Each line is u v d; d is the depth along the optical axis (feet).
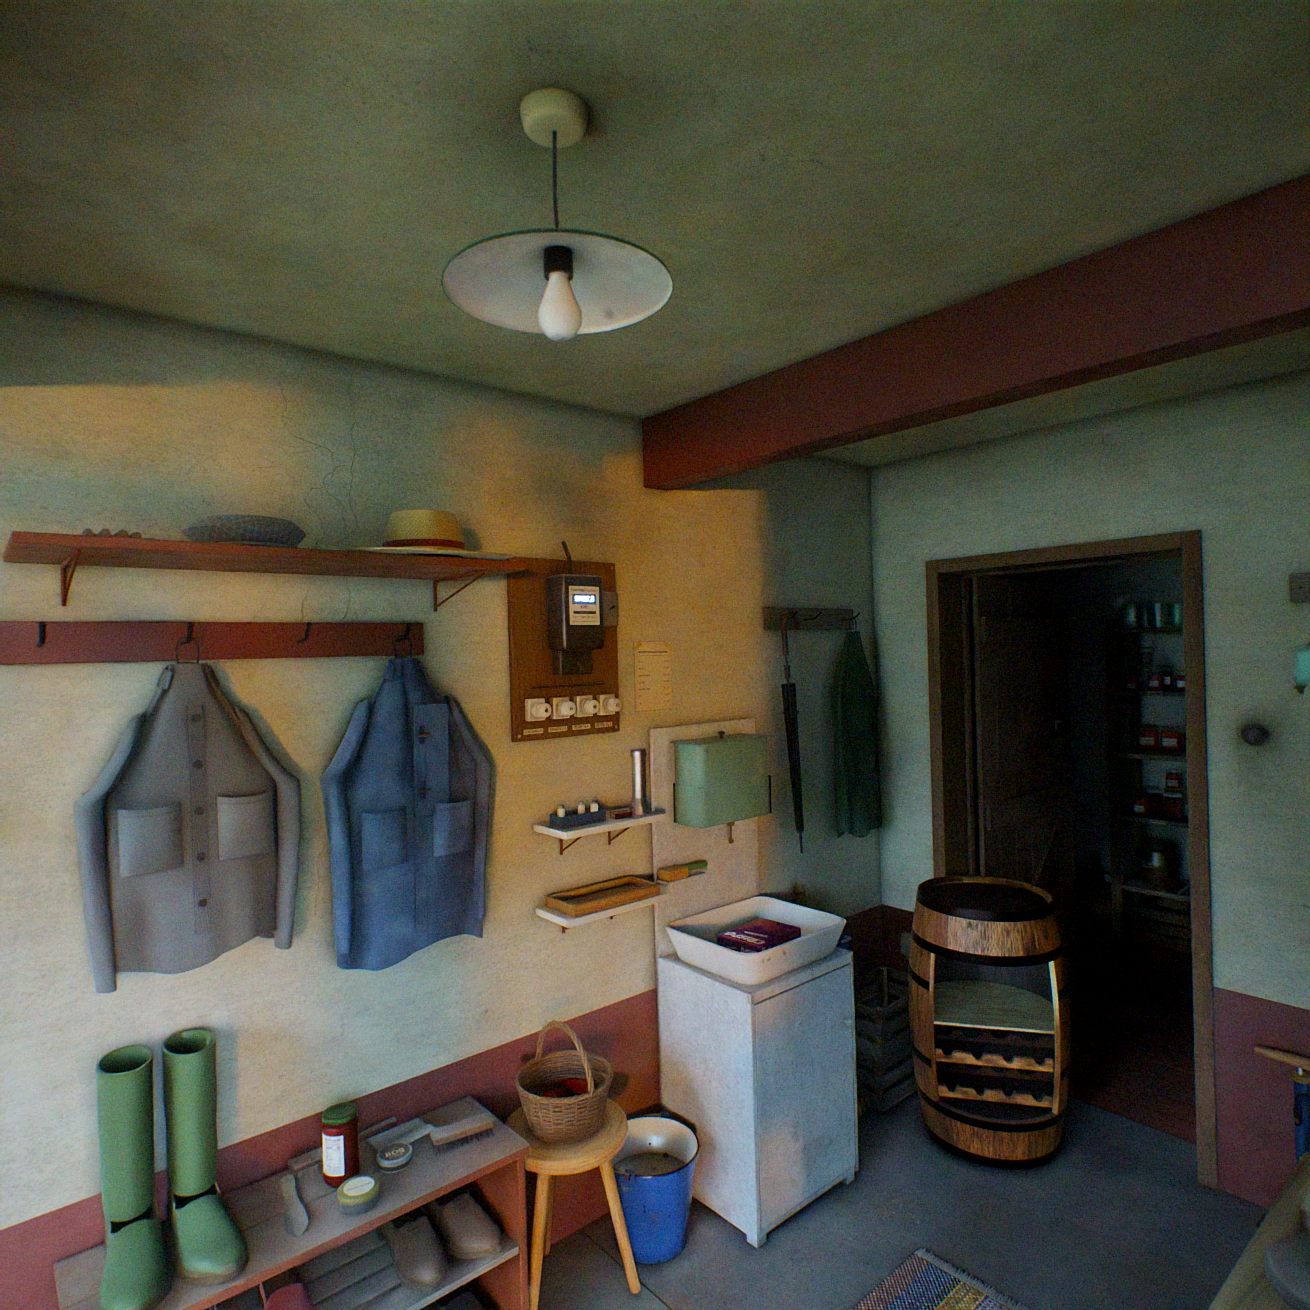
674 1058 8.125
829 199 4.361
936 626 10.134
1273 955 7.640
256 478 5.984
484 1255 6.007
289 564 5.536
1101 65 3.404
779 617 9.561
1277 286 4.343
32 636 5.083
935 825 10.206
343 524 6.385
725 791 8.311
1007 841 10.943
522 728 7.321
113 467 5.419
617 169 4.040
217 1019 5.766
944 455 10.043
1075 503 8.889
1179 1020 11.589
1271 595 7.589
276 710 6.048
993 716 10.753
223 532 5.089
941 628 10.149
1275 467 7.544
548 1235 7.284
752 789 8.566
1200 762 8.018
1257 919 7.728
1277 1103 7.643
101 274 4.968
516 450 7.393
